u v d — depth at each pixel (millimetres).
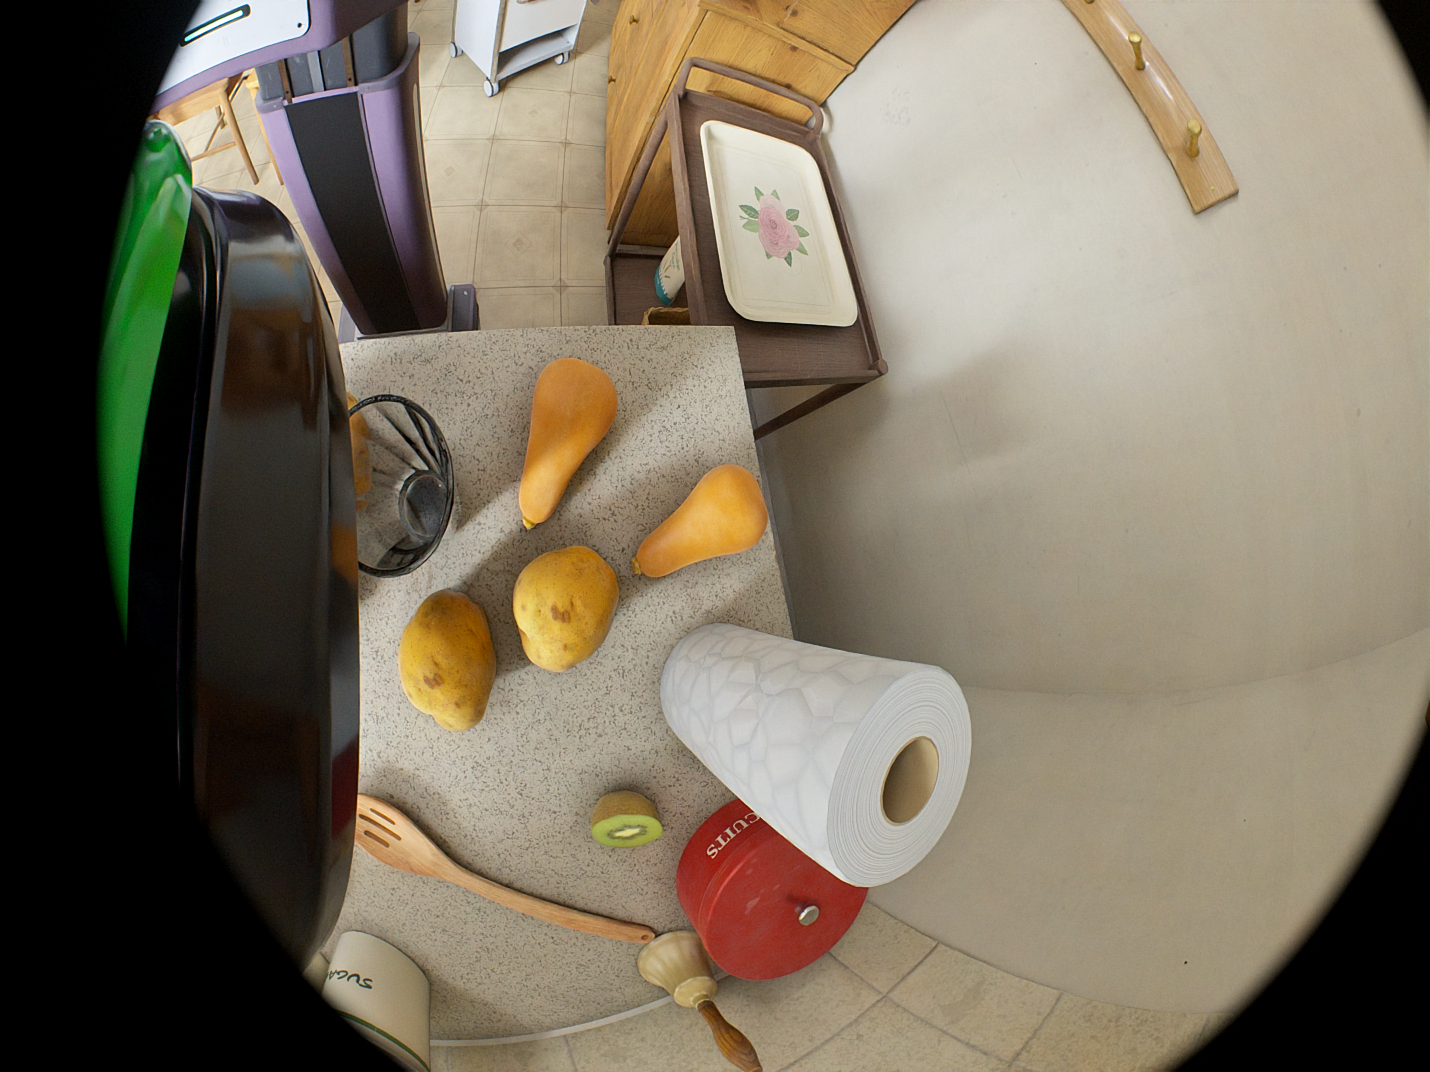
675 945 213
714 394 409
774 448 1328
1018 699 652
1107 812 296
